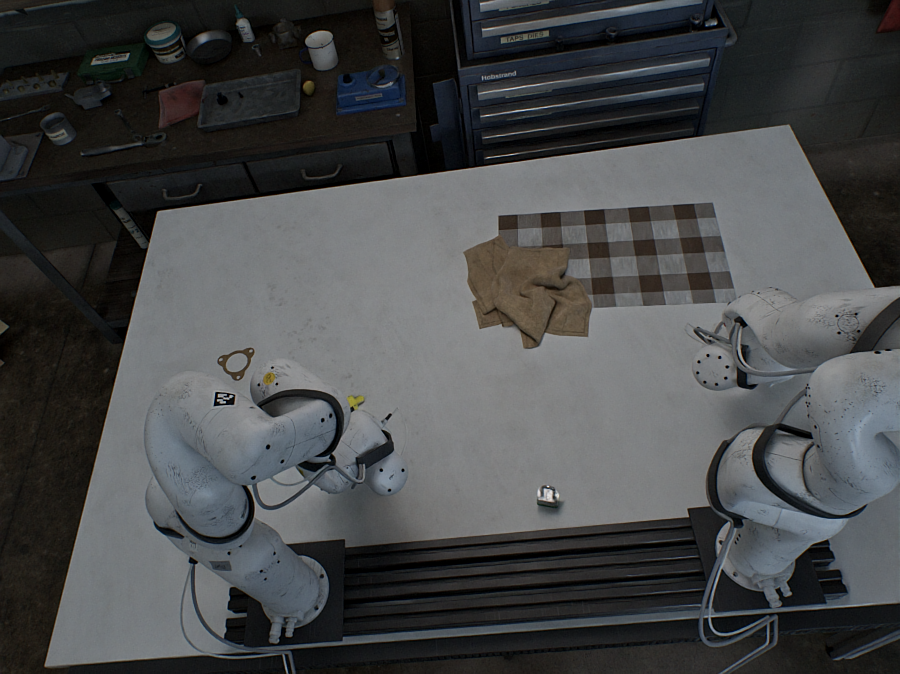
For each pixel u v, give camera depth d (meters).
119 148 1.957
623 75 1.844
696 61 1.819
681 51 1.830
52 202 2.835
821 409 0.693
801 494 0.822
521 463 1.368
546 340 1.520
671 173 1.746
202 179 2.025
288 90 2.011
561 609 1.168
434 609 1.197
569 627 1.190
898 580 1.157
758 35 2.359
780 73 2.492
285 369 0.885
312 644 1.232
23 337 2.803
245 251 1.803
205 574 1.331
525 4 1.729
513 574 1.218
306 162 1.991
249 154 1.927
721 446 0.980
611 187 1.748
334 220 1.821
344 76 1.883
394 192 1.849
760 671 1.788
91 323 2.794
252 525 0.948
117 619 1.306
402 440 1.433
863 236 2.503
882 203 2.574
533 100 1.937
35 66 2.289
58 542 2.271
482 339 1.545
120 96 2.120
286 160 1.981
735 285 1.531
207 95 2.015
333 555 1.270
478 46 1.857
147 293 1.768
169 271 1.801
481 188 1.811
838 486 0.751
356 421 1.116
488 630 1.204
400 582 1.238
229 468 0.756
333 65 2.042
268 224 1.848
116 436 1.537
